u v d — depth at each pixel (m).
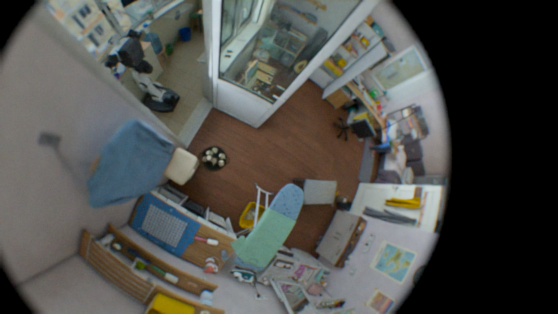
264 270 1.326
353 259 1.194
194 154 2.188
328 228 1.929
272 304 0.896
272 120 2.245
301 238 2.054
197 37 2.430
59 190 0.358
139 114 0.719
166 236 1.239
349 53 1.306
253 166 2.174
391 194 1.170
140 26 1.388
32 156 0.203
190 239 1.240
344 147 2.213
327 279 1.395
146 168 0.828
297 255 1.745
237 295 0.956
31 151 0.196
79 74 0.267
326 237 1.848
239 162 2.179
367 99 1.522
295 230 2.071
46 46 0.107
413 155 1.186
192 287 0.816
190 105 2.263
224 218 2.100
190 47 2.396
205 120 2.238
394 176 1.504
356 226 1.343
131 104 0.655
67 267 0.378
